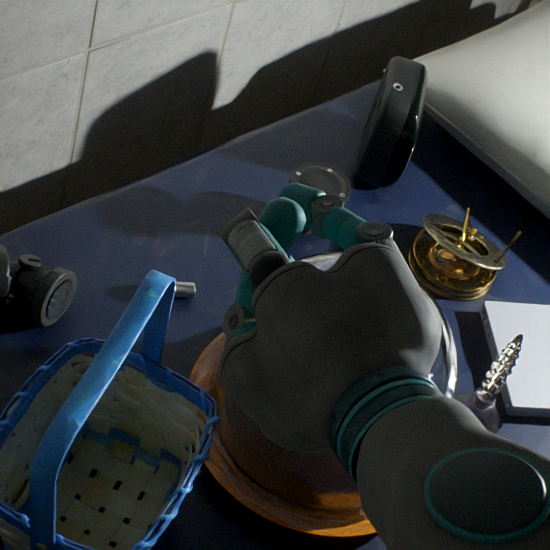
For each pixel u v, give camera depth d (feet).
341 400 2.038
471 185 4.982
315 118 5.028
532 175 4.789
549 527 1.738
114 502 3.705
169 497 3.679
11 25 4.141
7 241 4.265
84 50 4.482
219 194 4.637
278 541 3.756
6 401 3.857
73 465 3.750
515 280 4.690
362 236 2.457
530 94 4.906
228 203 4.615
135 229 4.428
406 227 4.743
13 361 3.957
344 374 2.056
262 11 5.029
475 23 6.323
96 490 3.718
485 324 4.480
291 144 4.897
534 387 4.289
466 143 4.950
